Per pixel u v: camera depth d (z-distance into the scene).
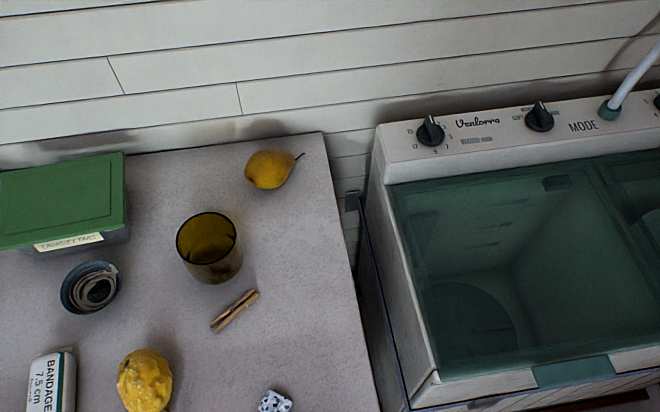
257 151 0.720
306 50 0.666
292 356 0.610
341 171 0.924
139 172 0.765
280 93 0.726
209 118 0.746
